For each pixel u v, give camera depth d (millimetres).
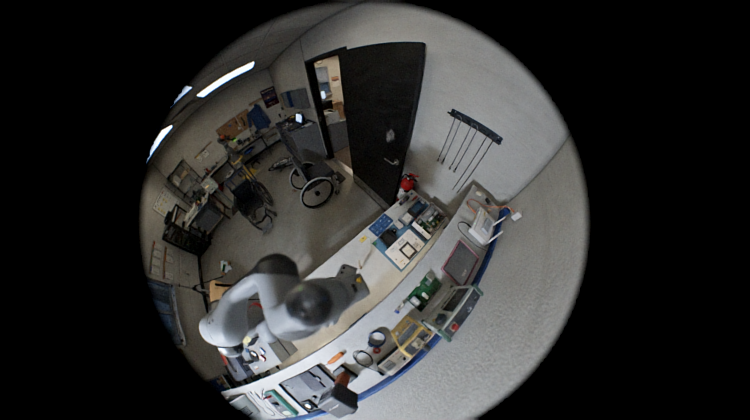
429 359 310
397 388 247
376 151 1362
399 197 1540
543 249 186
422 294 444
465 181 856
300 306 148
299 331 162
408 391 208
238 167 1873
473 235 539
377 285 884
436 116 711
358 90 886
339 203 2228
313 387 255
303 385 257
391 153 1199
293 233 2001
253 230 2049
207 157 1914
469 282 447
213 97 966
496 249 504
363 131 1290
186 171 1391
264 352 432
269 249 1879
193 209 1337
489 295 340
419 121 848
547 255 159
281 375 270
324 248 1881
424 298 436
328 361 323
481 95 363
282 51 809
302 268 1748
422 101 692
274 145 3502
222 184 2831
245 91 1560
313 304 153
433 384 184
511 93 206
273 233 2010
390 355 325
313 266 1763
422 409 108
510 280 282
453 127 677
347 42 503
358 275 313
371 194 2167
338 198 2277
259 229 2024
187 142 1091
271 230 2038
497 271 391
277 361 426
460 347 256
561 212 134
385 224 1094
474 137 605
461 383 126
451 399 95
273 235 1993
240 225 2113
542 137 203
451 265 479
